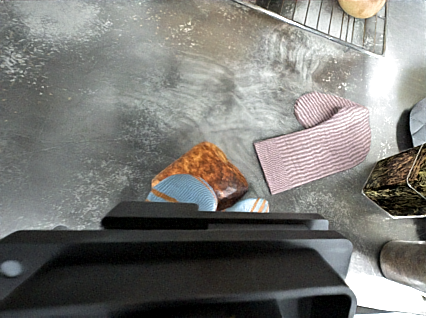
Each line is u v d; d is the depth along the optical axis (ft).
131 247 0.197
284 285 0.181
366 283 0.929
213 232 0.231
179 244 0.207
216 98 0.994
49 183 0.770
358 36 1.289
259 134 0.996
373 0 1.085
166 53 0.996
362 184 1.048
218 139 0.947
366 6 1.101
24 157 0.773
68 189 0.778
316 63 1.175
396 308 0.930
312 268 0.209
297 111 1.039
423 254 0.762
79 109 0.854
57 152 0.800
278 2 1.227
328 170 0.997
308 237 0.246
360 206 1.016
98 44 0.937
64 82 0.867
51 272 0.164
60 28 0.918
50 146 0.800
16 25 0.882
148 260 0.192
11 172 0.754
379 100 1.207
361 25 1.328
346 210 0.995
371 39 1.317
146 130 0.889
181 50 1.017
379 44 1.321
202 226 0.267
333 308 0.219
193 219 0.263
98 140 0.840
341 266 0.260
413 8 1.484
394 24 1.399
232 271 0.191
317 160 0.997
